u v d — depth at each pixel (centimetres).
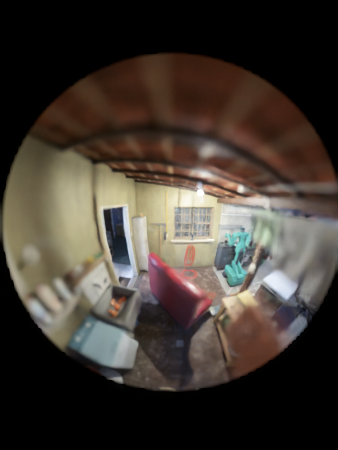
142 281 229.1
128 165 113.6
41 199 32.6
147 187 245.4
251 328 15.1
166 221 262.5
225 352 44.7
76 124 22.7
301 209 40.5
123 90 12.7
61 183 50.7
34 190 24.6
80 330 32.0
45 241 36.9
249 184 91.5
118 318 82.0
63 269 50.6
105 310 87.9
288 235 28.9
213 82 8.7
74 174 64.2
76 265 68.3
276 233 53.9
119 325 64.8
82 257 79.3
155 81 10.3
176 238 278.2
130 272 260.4
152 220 265.0
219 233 269.7
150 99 19.6
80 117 19.2
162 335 93.9
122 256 345.9
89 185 90.3
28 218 21.7
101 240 115.7
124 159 86.5
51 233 43.8
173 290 110.0
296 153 16.7
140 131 38.4
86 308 60.7
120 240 503.7
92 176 92.5
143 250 248.4
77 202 75.0
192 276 252.3
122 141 55.3
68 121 16.7
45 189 35.0
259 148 32.1
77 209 75.8
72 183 64.2
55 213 48.4
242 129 25.8
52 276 36.3
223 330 82.0
